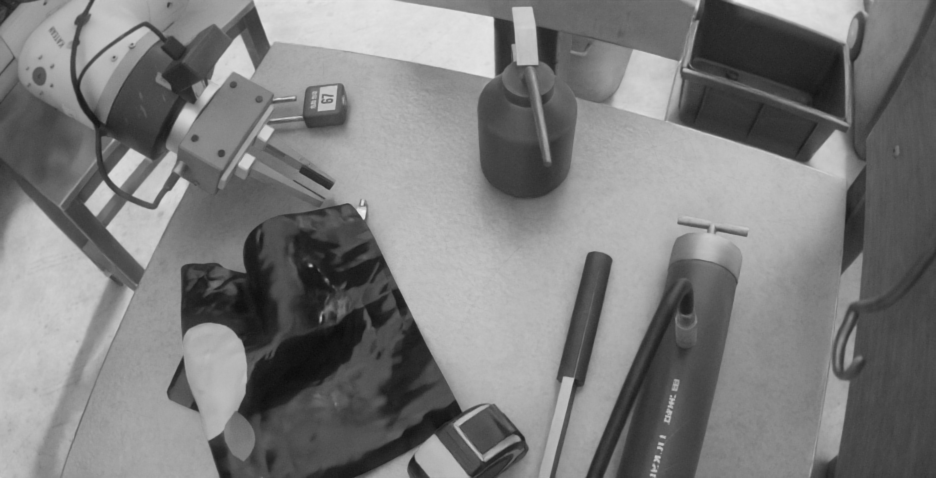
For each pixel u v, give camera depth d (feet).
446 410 1.808
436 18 5.844
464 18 5.834
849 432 1.398
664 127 2.137
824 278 1.961
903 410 1.155
